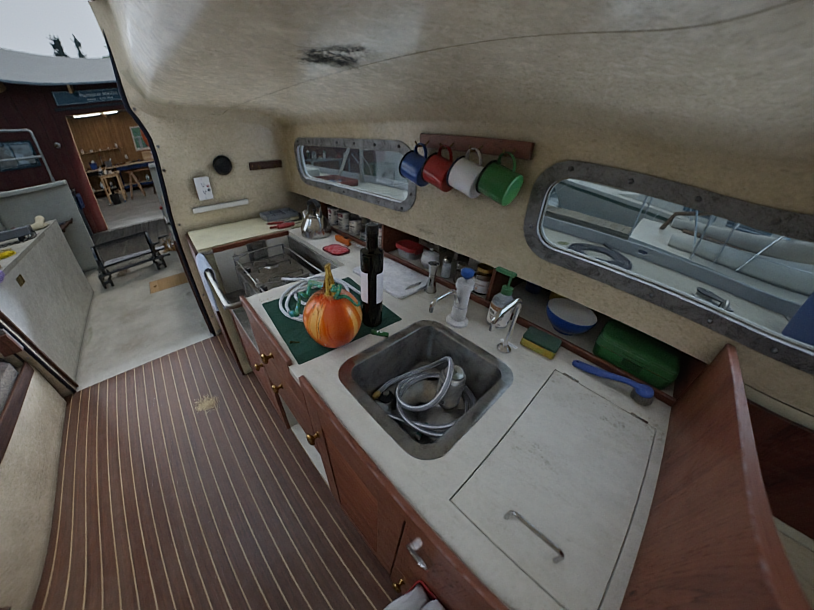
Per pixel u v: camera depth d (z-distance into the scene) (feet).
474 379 2.379
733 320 1.351
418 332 2.557
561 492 1.349
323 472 3.785
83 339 6.289
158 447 4.181
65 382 4.612
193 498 3.591
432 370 2.709
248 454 4.260
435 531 1.213
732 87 0.788
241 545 3.169
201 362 5.929
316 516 3.568
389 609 1.467
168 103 3.254
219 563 2.956
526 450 1.567
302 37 1.230
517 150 1.957
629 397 1.888
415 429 2.076
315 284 2.088
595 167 1.642
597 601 0.920
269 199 5.515
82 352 5.887
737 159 1.056
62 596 2.365
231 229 4.874
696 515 0.856
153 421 4.582
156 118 3.418
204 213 4.810
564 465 1.478
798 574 1.400
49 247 5.867
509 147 1.993
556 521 1.228
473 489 1.382
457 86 1.795
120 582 2.561
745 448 0.826
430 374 2.572
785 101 0.760
